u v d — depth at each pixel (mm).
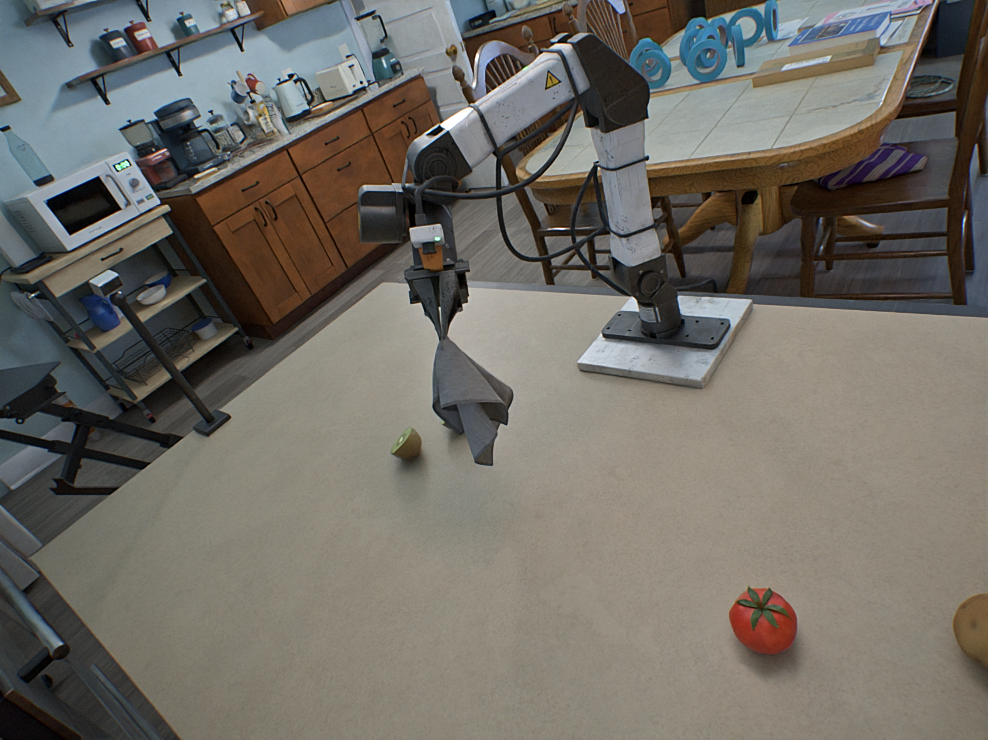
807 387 819
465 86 2073
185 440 1267
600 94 752
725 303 1007
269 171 3264
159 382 3112
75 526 1135
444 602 729
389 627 725
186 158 3280
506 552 759
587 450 858
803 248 1892
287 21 3880
